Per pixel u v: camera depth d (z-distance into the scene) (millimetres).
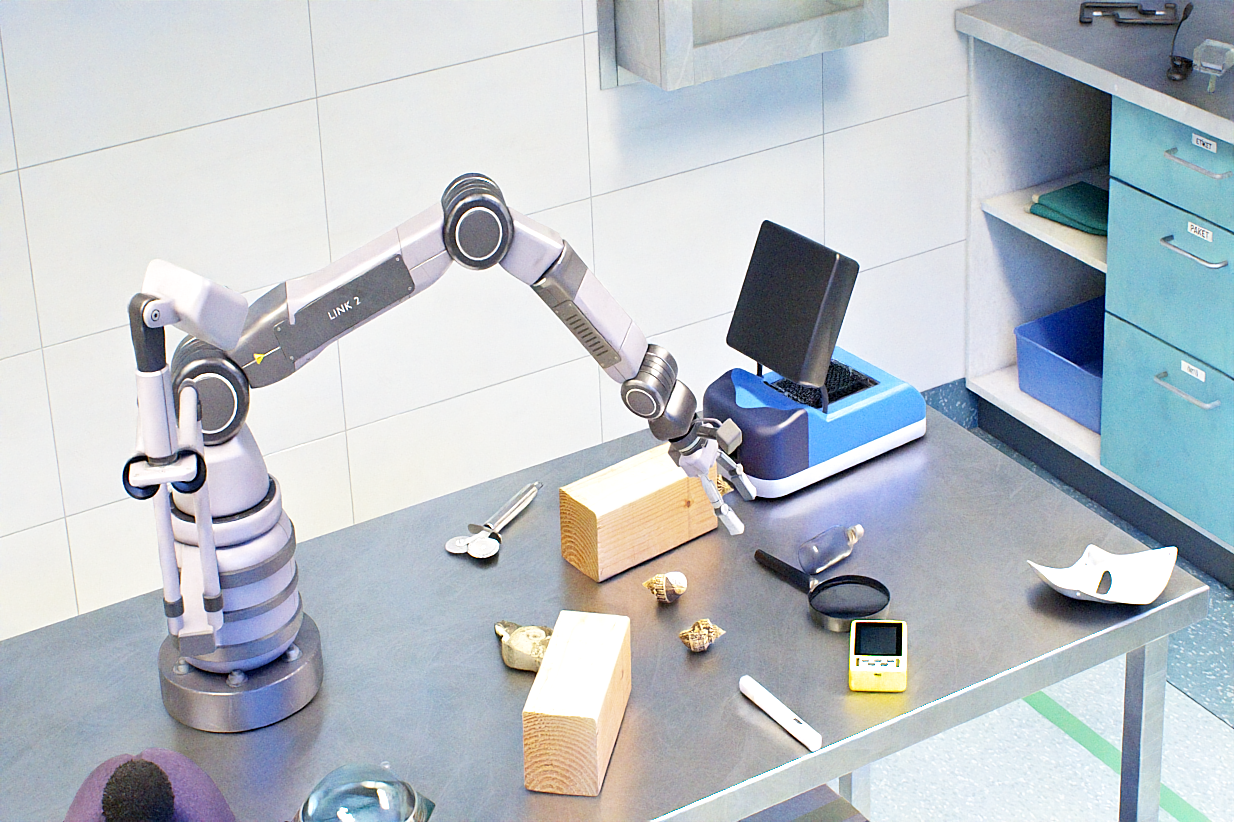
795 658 2767
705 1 4911
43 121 4072
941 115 5141
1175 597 2843
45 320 4181
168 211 4246
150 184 4212
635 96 4706
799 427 3099
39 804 2577
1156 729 2949
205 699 2674
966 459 3196
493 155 4572
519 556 3021
